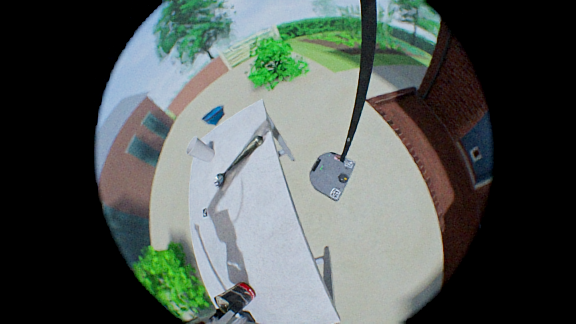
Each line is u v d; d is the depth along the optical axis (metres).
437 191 0.552
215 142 0.470
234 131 0.457
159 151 3.347
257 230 0.251
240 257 0.218
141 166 1.983
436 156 0.701
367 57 0.180
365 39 0.141
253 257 0.214
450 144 0.612
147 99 2.310
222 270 0.196
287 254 0.207
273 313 0.101
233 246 0.238
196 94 4.811
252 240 0.240
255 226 0.257
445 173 0.556
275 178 0.308
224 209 0.301
